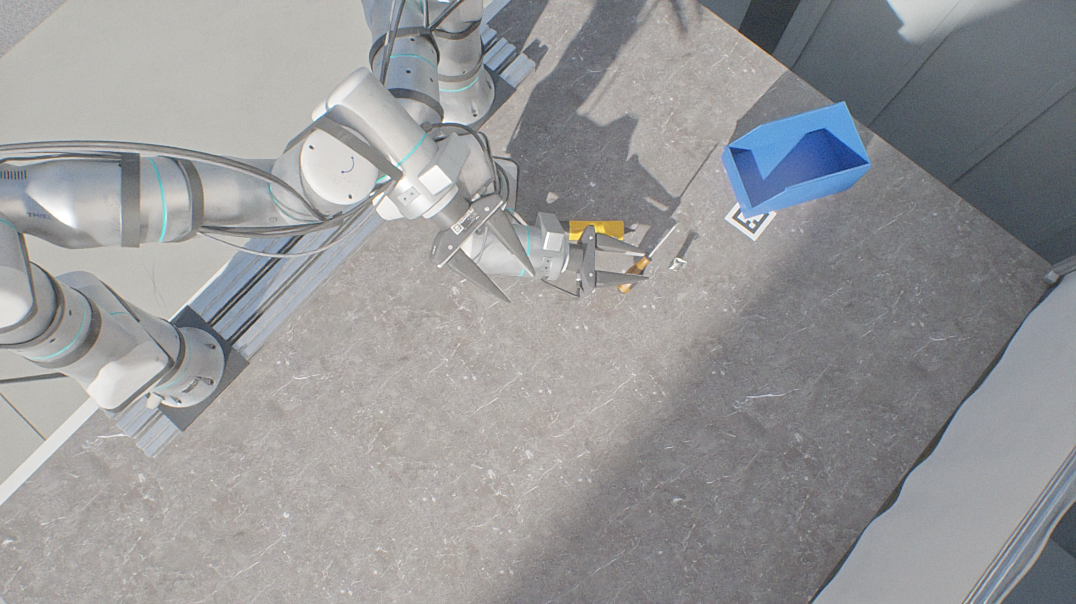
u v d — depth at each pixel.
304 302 1.678
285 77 2.770
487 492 1.601
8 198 0.884
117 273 2.607
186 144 2.713
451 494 1.601
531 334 1.677
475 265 1.153
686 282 1.702
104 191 0.917
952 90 2.181
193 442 1.627
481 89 1.688
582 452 1.619
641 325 1.680
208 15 2.829
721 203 1.744
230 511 1.595
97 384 1.178
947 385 1.648
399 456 1.619
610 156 1.771
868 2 2.150
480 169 1.172
